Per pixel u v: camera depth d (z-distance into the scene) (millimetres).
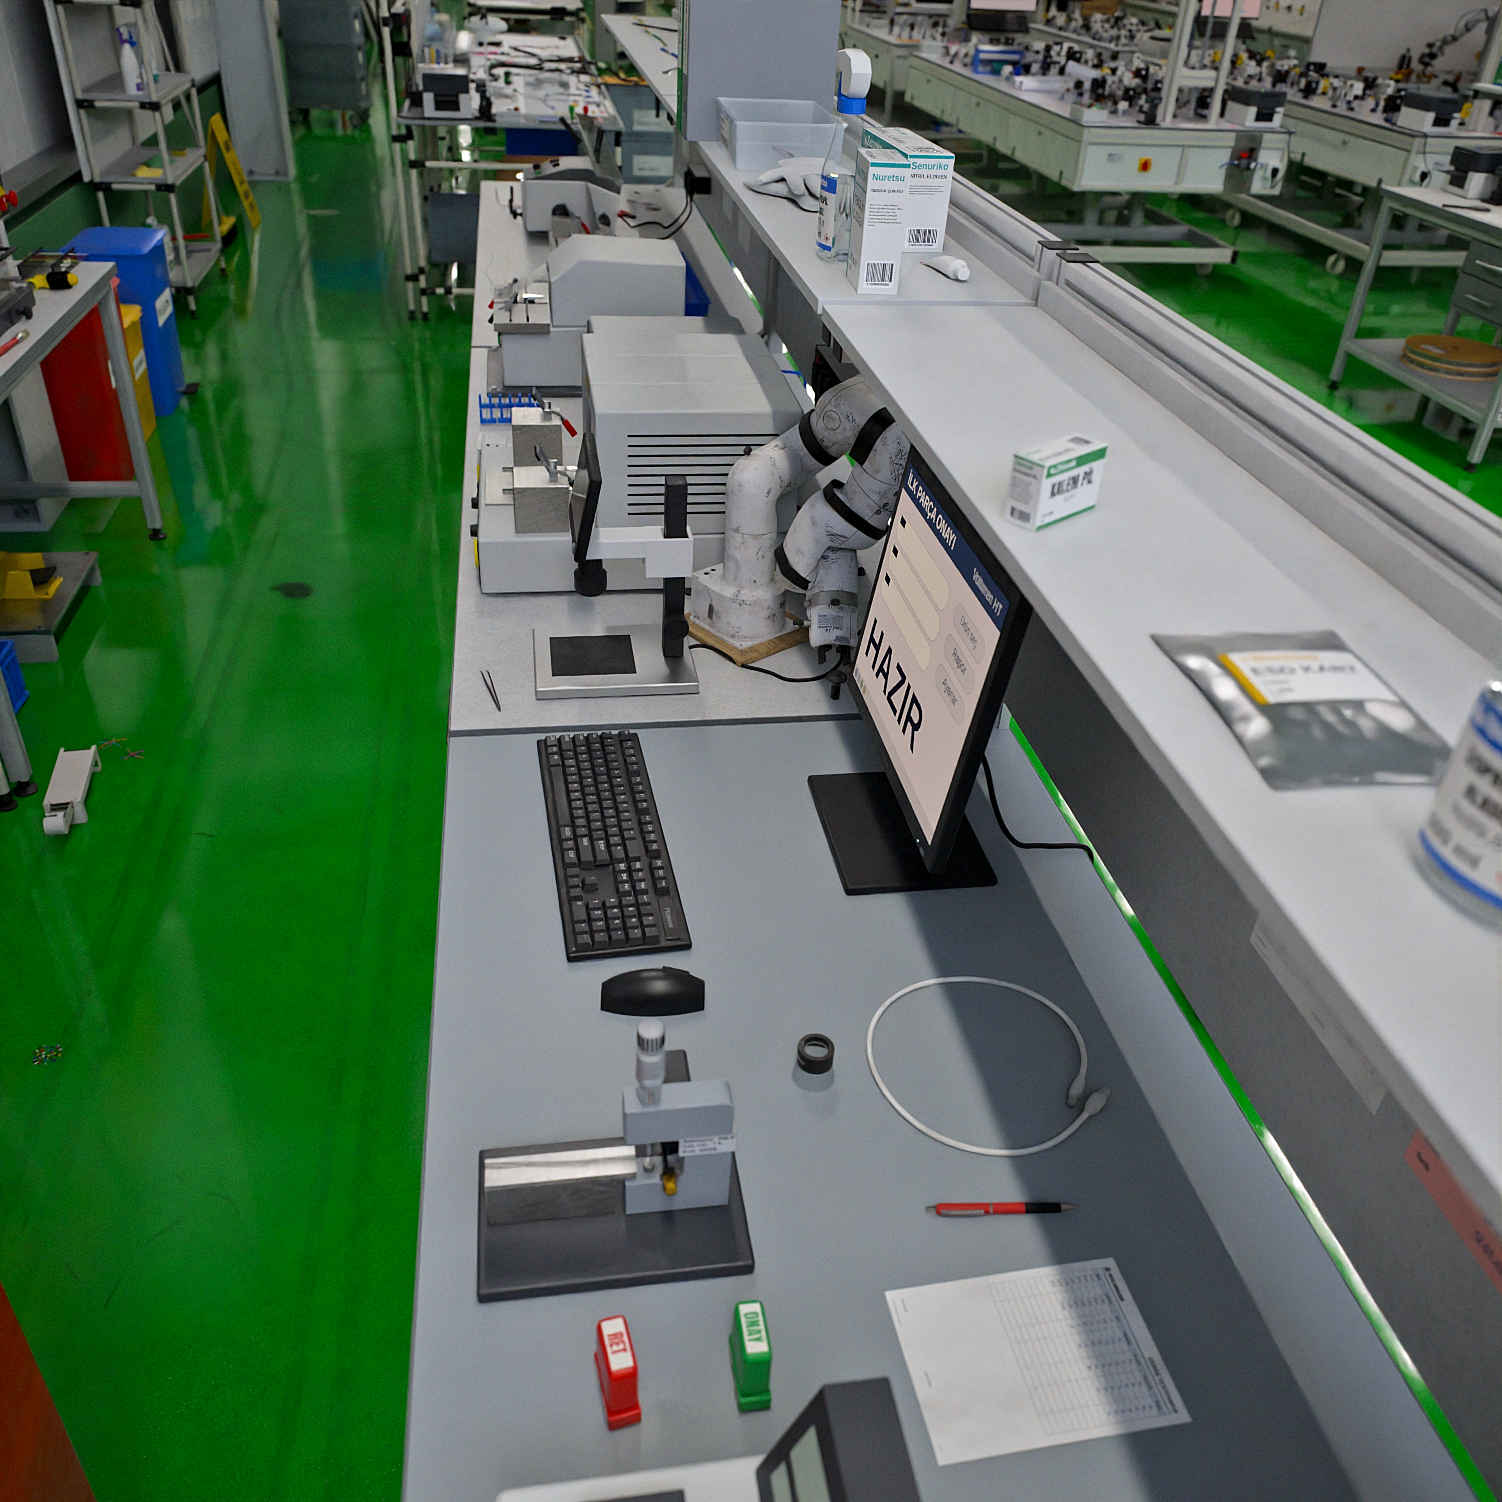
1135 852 1434
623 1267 1092
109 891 2770
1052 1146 1242
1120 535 1001
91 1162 2193
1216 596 918
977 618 1340
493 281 3827
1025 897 1554
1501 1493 918
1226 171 7320
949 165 1728
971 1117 1267
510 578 2110
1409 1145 997
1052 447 998
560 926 1469
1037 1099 1290
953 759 1375
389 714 3409
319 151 10187
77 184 5883
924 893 1551
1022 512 997
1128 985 1435
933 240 1779
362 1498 1762
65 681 3465
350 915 2744
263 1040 2439
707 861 1581
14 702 3297
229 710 3387
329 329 6250
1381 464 988
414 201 6150
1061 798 3239
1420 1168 985
